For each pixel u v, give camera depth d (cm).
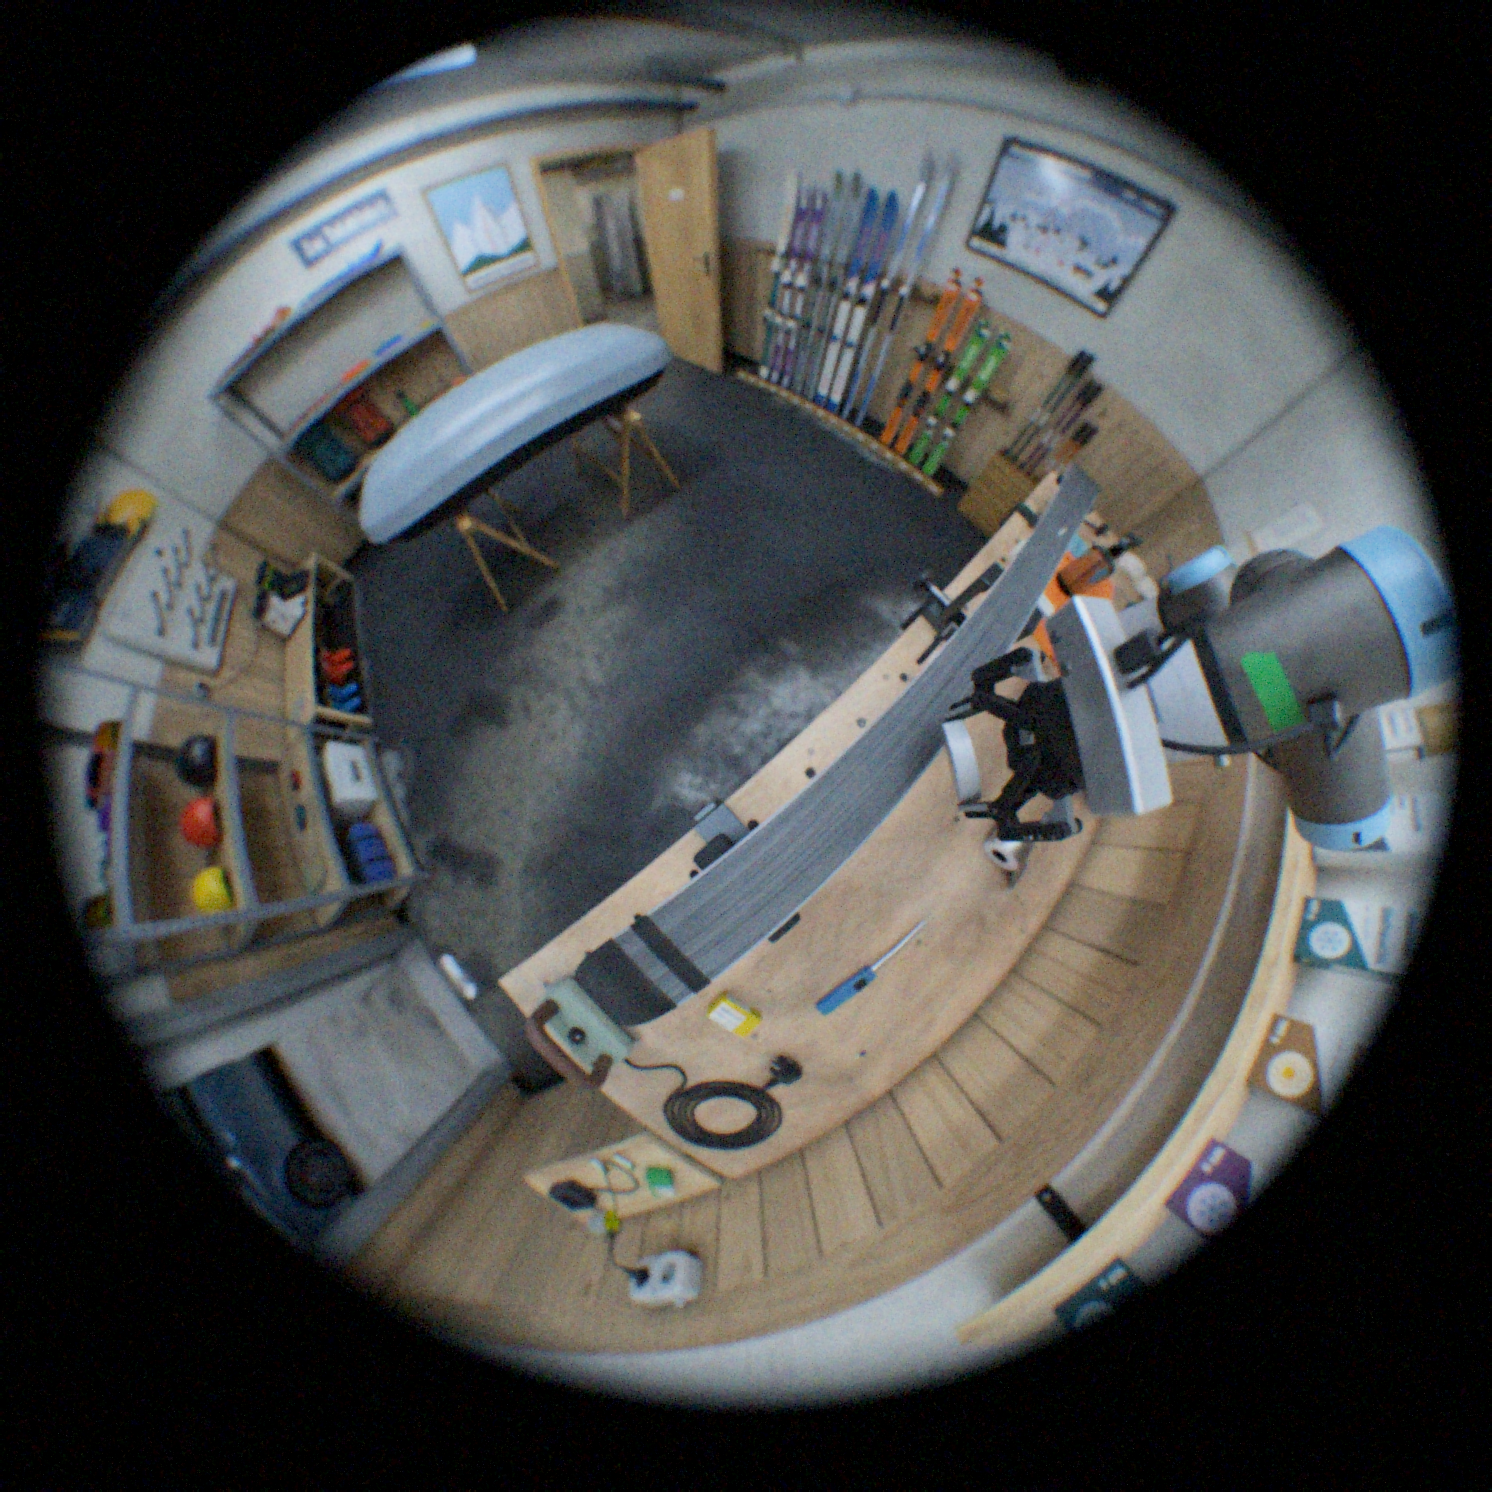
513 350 149.3
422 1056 78.2
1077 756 12.3
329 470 96.1
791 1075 31.6
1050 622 10.7
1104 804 7.8
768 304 165.4
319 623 139.2
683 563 161.5
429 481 75.0
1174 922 19.2
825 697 144.5
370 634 148.7
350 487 113.5
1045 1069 19.0
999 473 139.3
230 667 57.1
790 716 141.8
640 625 151.6
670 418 200.4
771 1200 19.3
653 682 144.3
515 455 93.1
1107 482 103.1
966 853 44.7
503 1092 71.4
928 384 138.3
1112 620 8.5
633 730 138.4
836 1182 19.3
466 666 144.1
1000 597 37.9
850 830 29.9
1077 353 68.6
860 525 172.5
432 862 115.7
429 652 145.9
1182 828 26.8
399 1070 69.9
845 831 29.9
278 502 82.7
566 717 138.9
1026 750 17.6
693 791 132.4
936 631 55.0
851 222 77.2
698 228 101.6
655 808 130.1
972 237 54.8
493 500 177.9
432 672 142.7
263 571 77.6
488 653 146.3
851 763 31.6
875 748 32.1
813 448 191.9
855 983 37.7
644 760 135.2
